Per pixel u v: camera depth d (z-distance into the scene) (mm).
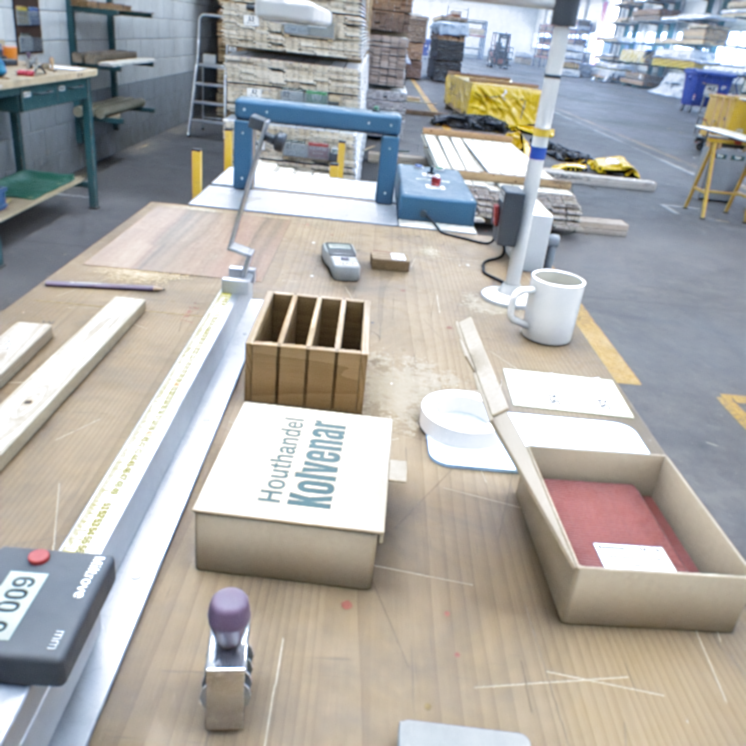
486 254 1481
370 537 530
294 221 1565
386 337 1020
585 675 499
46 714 393
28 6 4829
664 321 3972
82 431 716
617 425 837
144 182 5789
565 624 542
